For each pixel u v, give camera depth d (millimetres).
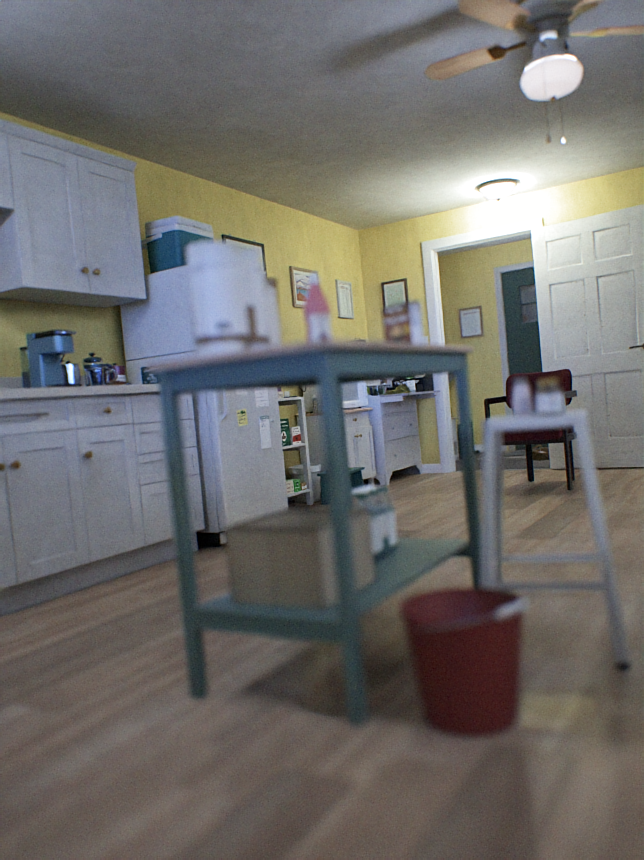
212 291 1807
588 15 3271
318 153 4761
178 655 2284
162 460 3747
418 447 6814
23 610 3033
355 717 1678
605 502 4363
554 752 1472
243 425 4163
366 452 6076
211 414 3980
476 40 3412
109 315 4258
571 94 4160
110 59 3275
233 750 1609
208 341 1815
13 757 1673
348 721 1702
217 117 4030
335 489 1658
